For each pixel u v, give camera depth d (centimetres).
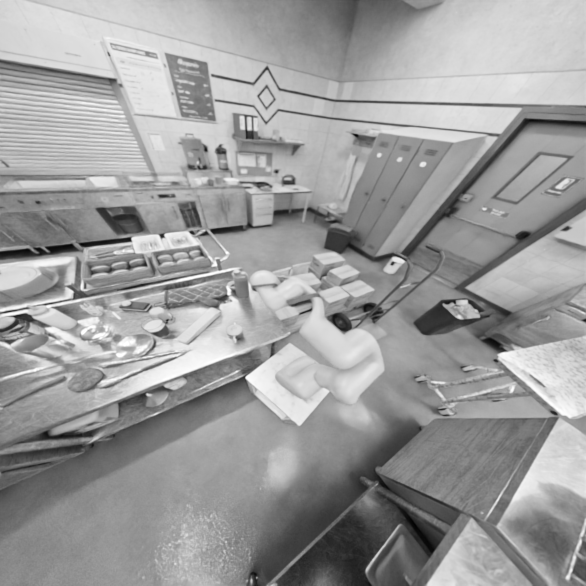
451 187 238.1
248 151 309.8
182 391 126.3
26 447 75.0
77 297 106.5
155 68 208.0
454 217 249.0
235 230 350.9
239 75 240.5
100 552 89.8
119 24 180.6
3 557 86.4
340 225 302.3
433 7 192.2
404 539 88.0
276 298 52.9
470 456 84.0
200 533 96.7
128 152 248.6
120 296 99.4
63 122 208.1
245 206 314.1
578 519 56.8
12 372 72.3
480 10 171.9
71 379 71.3
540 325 163.4
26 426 61.3
